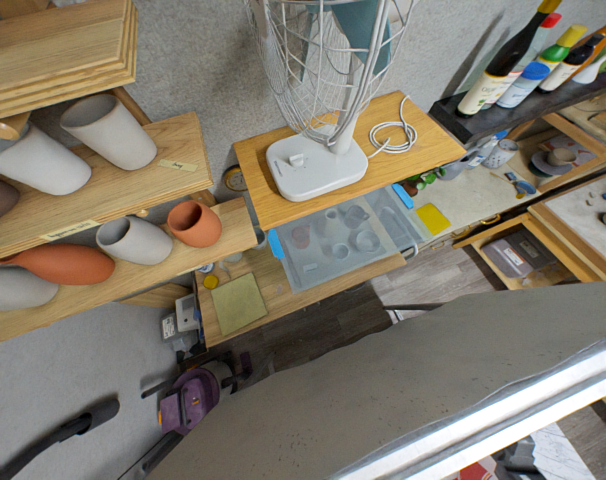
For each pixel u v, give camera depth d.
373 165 0.458
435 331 0.524
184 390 1.063
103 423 0.893
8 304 0.455
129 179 0.298
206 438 0.440
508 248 1.441
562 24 0.588
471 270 1.700
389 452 0.227
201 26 0.318
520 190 1.034
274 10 0.333
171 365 1.404
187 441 0.454
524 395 0.240
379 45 0.134
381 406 0.300
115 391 0.990
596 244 0.974
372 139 0.494
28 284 0.477
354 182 0.433
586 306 0.365
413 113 0.525
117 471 0.878
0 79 0.146
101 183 0.299
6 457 0.619
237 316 0.828
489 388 0.251
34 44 0.174
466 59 0.570
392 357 0.473
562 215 1.050
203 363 1.469
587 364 0.249
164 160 0.311
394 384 0.351
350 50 0.139
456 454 0.223
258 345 1.561
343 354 0.644
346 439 0.266
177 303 1.226
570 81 0.672
